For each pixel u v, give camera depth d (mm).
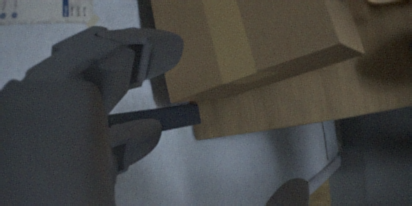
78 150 53
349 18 310
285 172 834
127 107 485
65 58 84
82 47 95
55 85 65
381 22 308
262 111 457
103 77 93
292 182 115
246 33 302
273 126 446
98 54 93
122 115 427
